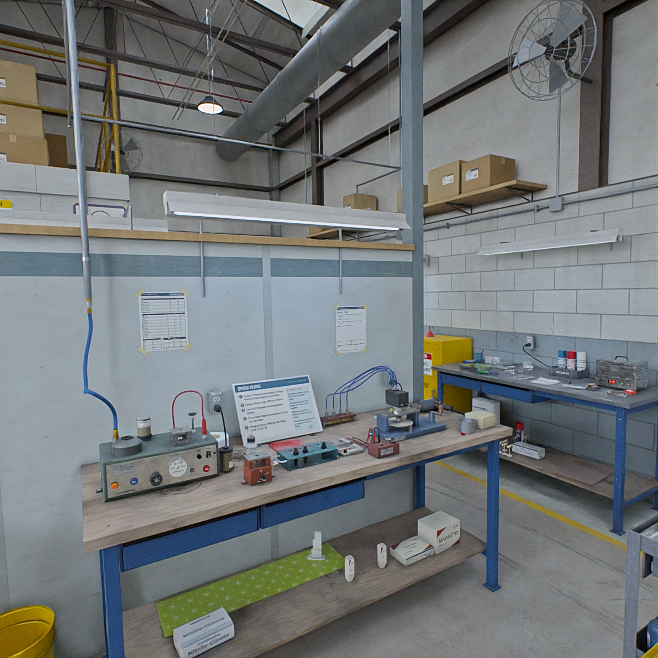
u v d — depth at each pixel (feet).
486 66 14.844
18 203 12.503
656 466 10.421
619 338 11.235
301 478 5.692
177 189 26.955
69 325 6.117
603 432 11.713
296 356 7.949
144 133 25.832
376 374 8.898
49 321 5.995
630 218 10.858
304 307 7.973
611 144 11.591
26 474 5.964
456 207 15.126
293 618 6.229
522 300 13.606
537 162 13.437
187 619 6.244
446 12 15.897
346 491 6.077
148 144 25.976
